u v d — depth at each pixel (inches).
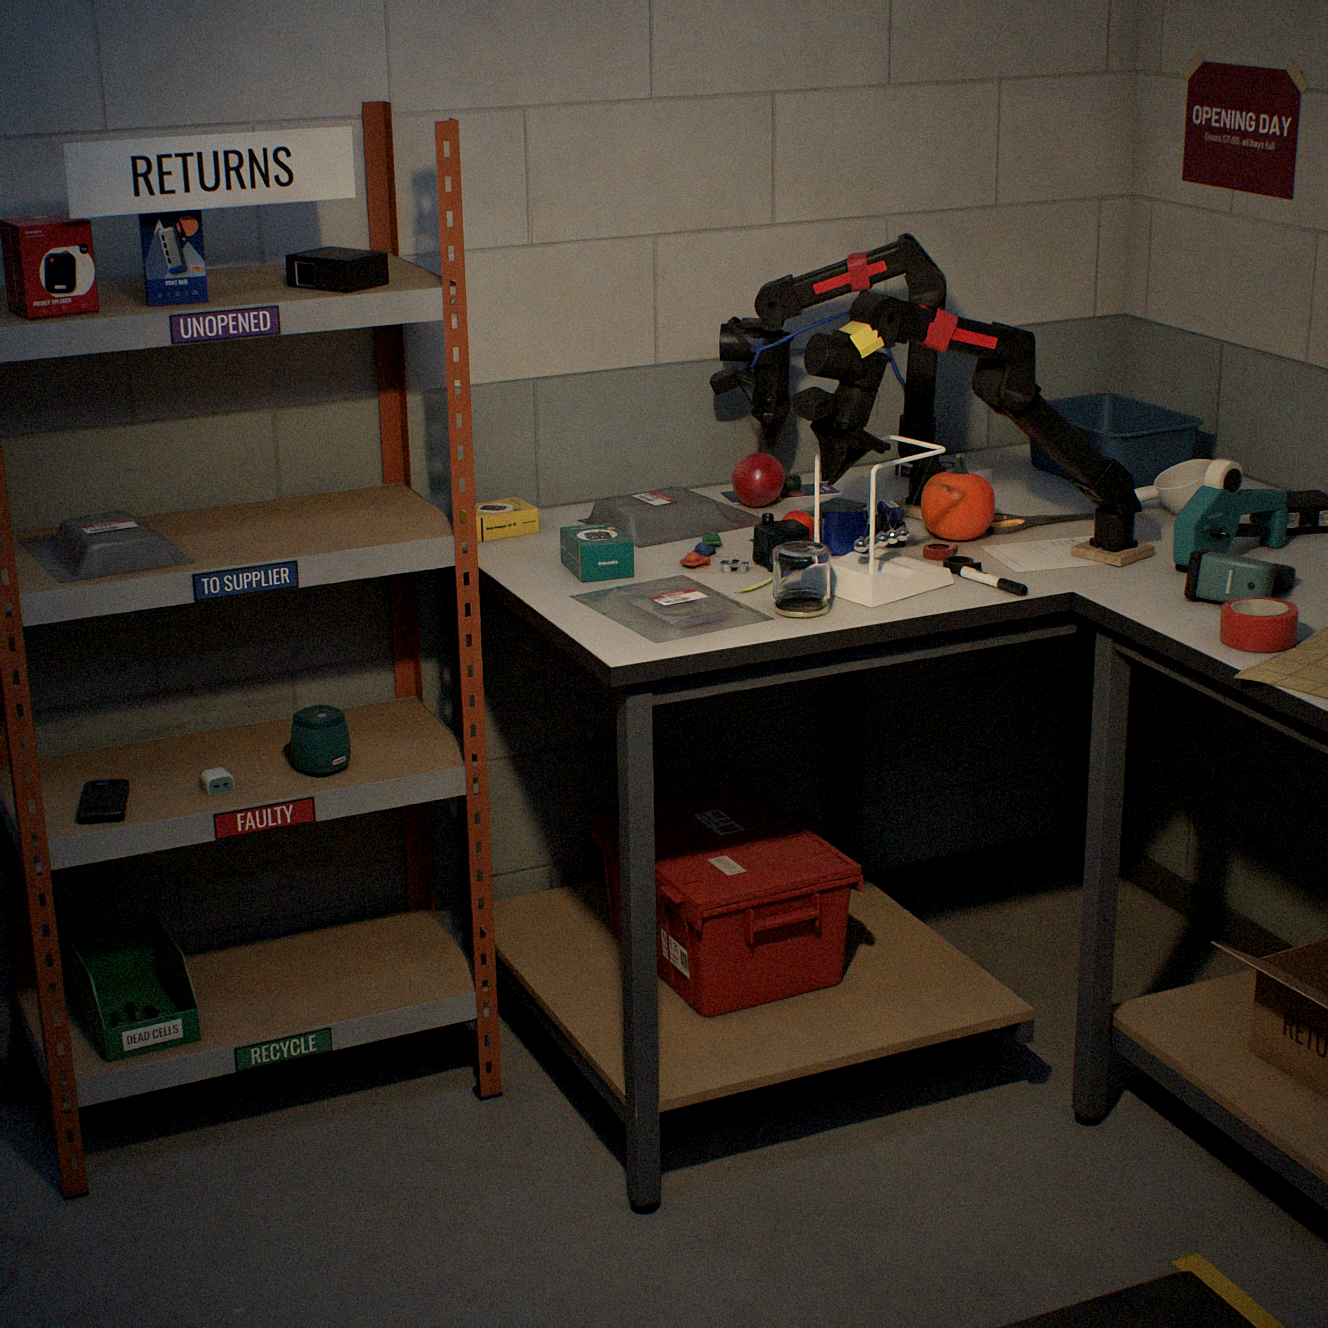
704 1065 134.60
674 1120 142.80
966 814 173.08
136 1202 134.94
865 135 152.11
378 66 137.01
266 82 134.51
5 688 124.43
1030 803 175.38
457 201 126.84
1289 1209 132.17
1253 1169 136.29
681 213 148.22
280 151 121.82
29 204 130.96
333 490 143.94
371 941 150.26
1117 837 135.10
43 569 127.95
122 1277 127.67
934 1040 138.05
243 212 136.26
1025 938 166.35
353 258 126.87
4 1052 146.10
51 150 130.57
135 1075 134.87
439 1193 135.31
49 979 130.65
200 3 131.57
